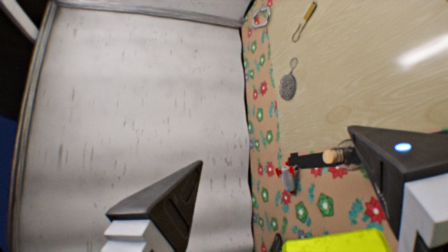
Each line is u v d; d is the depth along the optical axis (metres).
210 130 0.632
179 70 0.646
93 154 0.513
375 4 0.252
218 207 0.585
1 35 0.710
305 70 0.406
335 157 0.216
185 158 0.589
